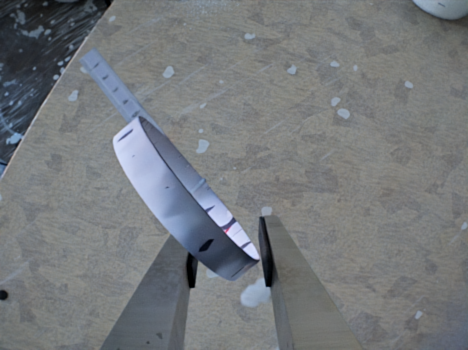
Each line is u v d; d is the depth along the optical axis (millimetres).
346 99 238
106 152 219
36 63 561
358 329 225
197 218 96
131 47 227
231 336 217
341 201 231
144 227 218
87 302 210
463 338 231
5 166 965
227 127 228
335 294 226
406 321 229
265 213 226
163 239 218
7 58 557
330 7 244
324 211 230
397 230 234
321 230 228
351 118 237
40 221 211
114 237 215
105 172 218
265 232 119
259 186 227
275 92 234
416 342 228
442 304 233
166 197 95
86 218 215
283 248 106
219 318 217
